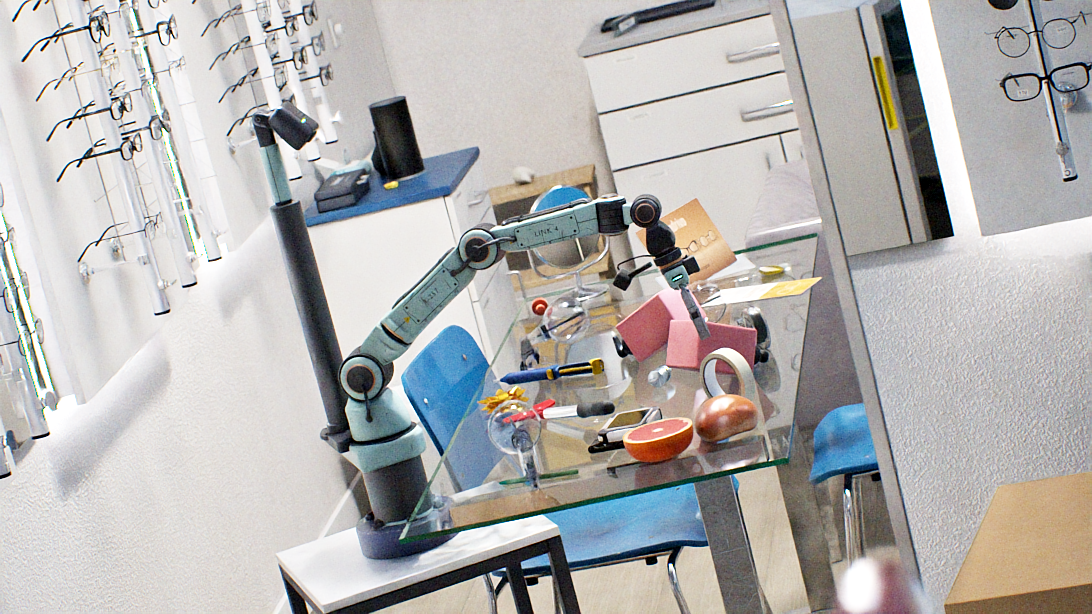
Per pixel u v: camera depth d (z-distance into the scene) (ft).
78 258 17.752
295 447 22.777
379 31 29.113
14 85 17.262
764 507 21.716
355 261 24.065
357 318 24.179
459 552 15.253
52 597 16.887
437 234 23.930
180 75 20.965
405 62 29.159
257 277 22.761
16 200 17.143
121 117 17.407
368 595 15.029
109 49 19.260
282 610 21.275
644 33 27.267
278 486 22.069
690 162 27.531
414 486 15.505
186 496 19.803
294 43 23.117
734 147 27.449
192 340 20.720
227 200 21.299
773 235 19.520
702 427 14.612
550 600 20.862
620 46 27.317
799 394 19.732
